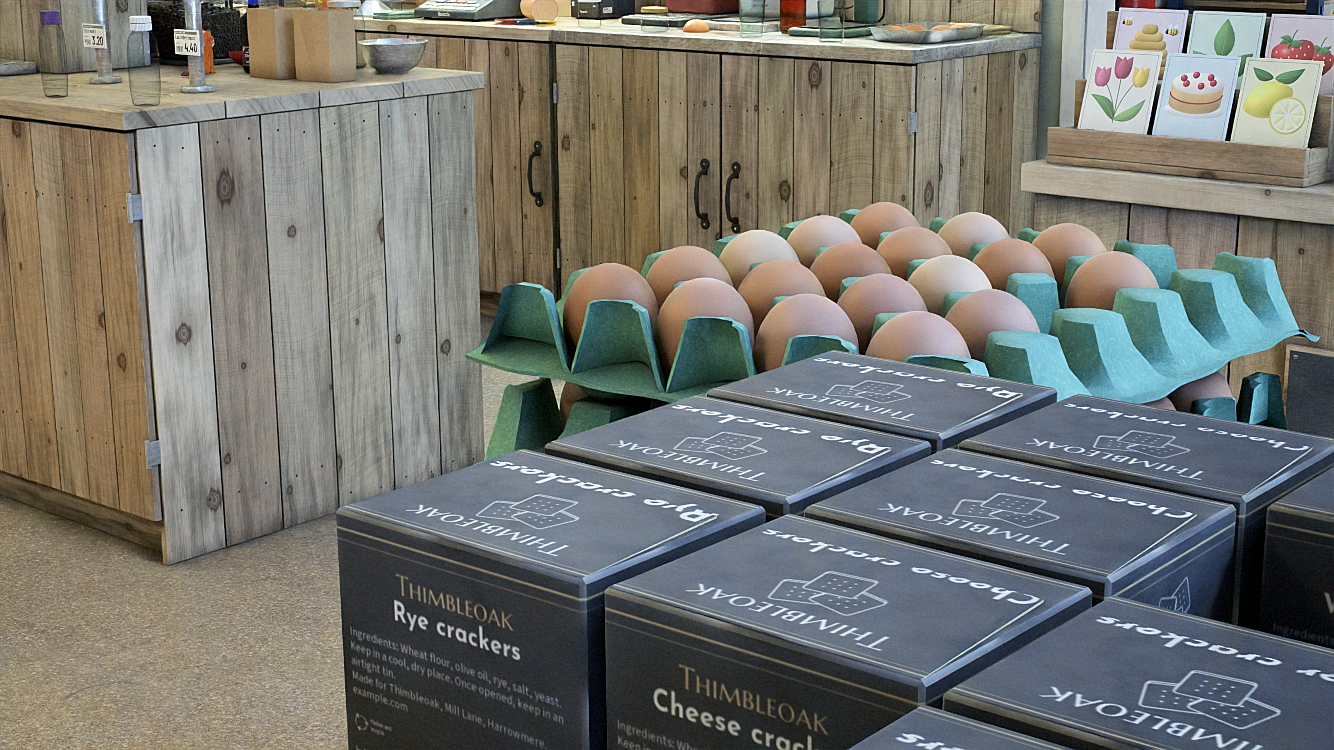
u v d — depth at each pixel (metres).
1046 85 5.277
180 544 3.857
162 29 4.556
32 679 3.294
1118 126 2.668
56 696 3.224
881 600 0.413
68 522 4.112
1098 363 0.818
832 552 0.443
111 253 3.728
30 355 3.989
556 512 0.473
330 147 3.997
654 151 5.401
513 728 0.453
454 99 4.243
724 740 0.409
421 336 4.275
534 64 5.637
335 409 4.115
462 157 4.288
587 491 0.489
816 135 5.031
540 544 0.451
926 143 4.899
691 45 5.233
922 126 4.874
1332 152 2.516
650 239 5.473
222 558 3.884
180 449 3.823
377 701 0.483
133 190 3.653
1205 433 0.535
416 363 4.276
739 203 5.240
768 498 0.486
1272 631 0.481
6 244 3.969
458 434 4.409
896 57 4.817
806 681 0.391
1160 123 2.630
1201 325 0.902
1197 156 2.547
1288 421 2.527
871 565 0.434
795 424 0.550
